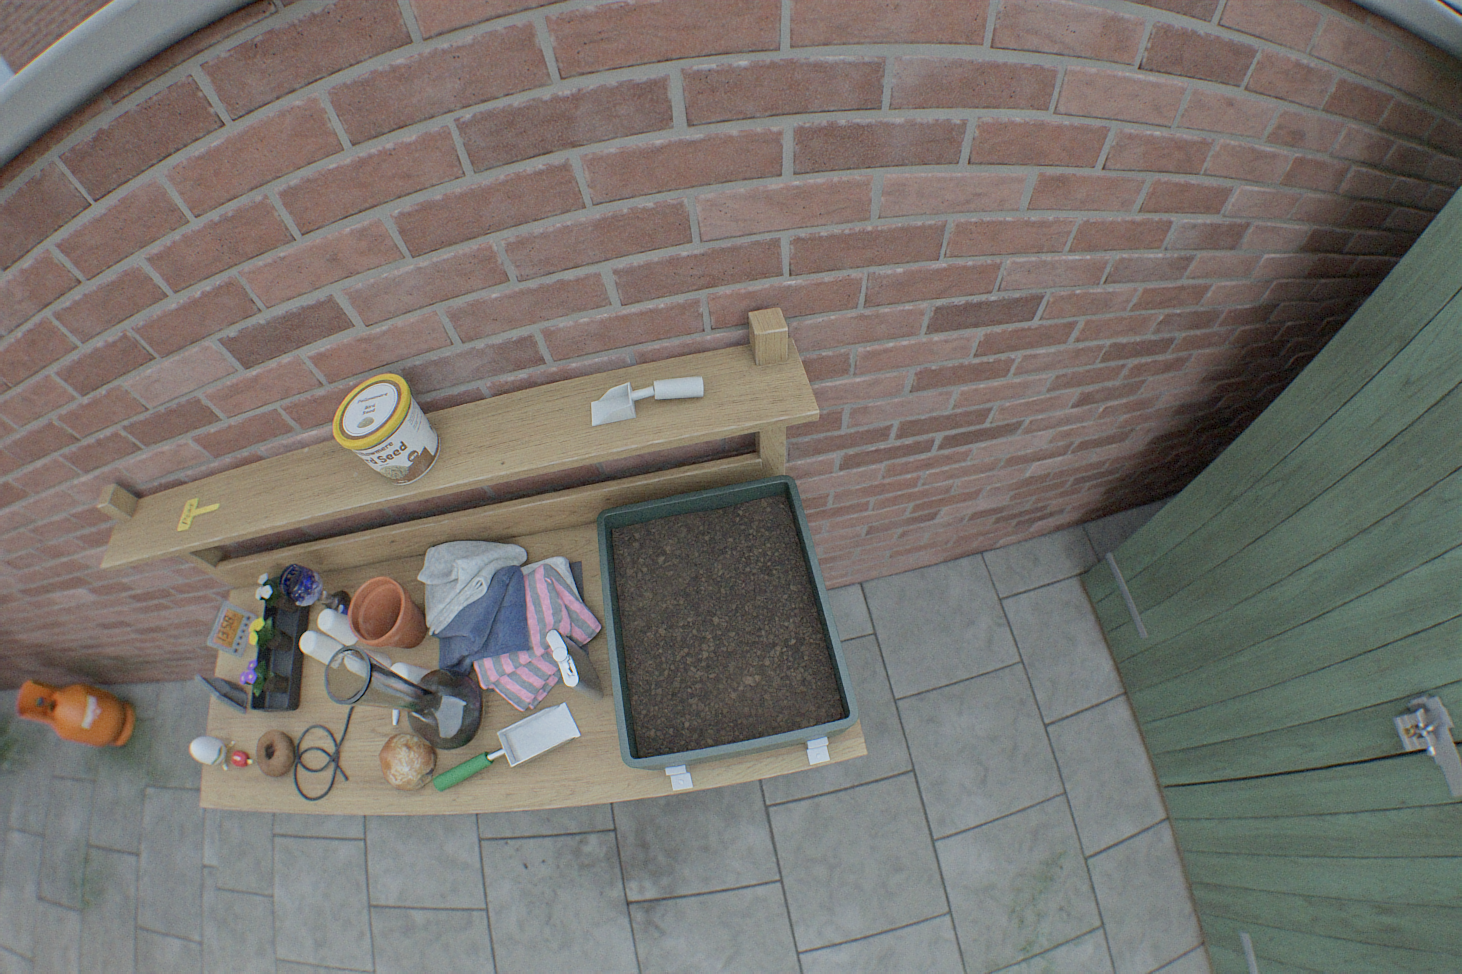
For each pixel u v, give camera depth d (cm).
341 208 46.1
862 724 155.1
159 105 29.5
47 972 85.6
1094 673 155.3
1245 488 95.8
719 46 42.4
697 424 68.4
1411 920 45.2
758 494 88.8
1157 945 106.0
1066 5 40.0
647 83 44.5
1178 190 62.0
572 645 78.8
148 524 65.9
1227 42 41.5
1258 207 65.0
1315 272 80.7
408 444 62.0
